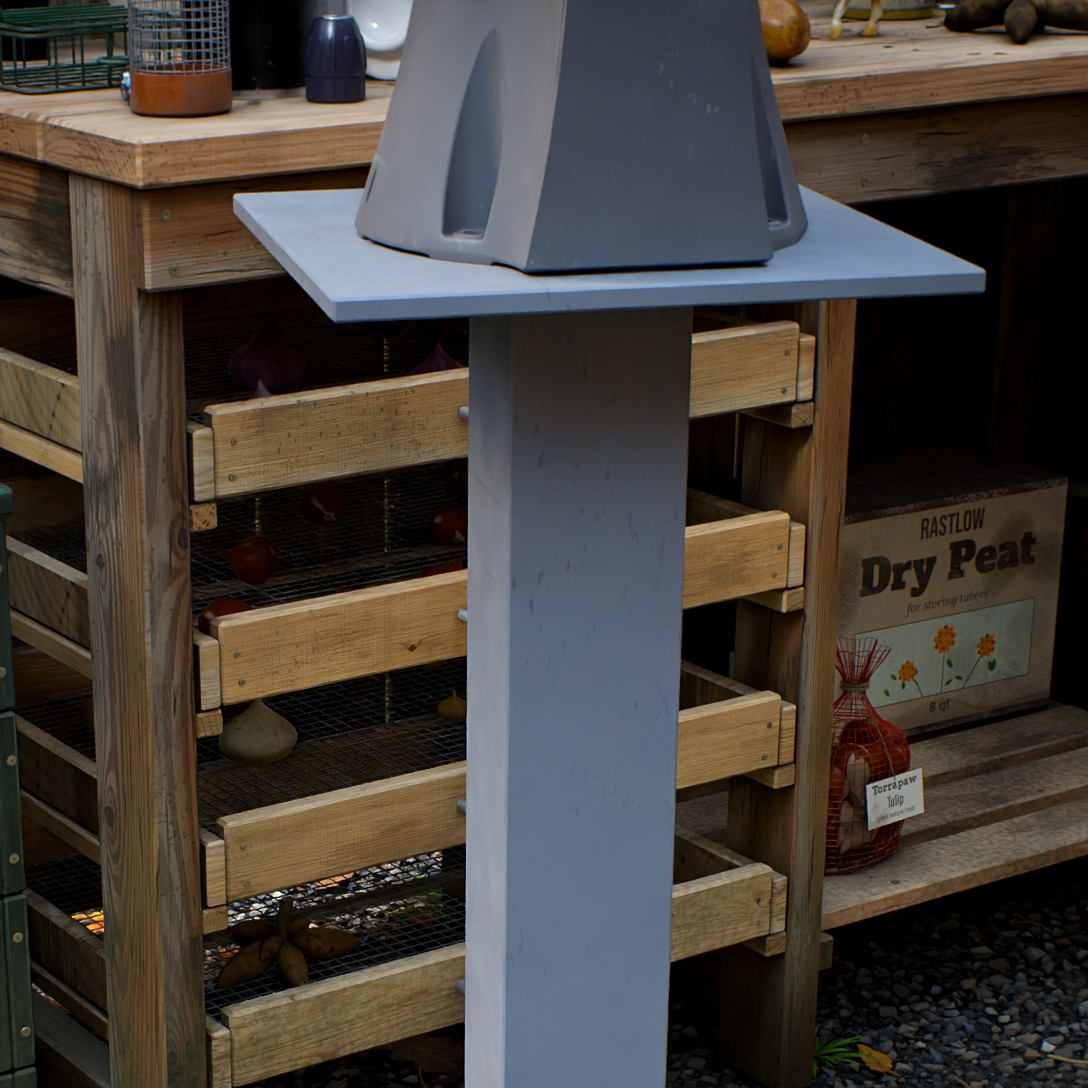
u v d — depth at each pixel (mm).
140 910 2063
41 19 2051
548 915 1628
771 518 2241
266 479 1974
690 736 2265
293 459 1980
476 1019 1720
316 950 2287
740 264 1430
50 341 2388
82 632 2144
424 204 1454
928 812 2655
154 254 1850
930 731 2881
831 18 2472
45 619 2195
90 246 1910
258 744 2291
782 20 2100
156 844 2022
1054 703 2999
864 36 2335
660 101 1379
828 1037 2566
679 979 2545
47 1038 2264
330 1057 2169
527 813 1602
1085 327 2987
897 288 1406
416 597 2076
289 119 1888
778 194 1478
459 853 2546
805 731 2334
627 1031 1666
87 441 1976
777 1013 2435
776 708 2307
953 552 2800
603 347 1509
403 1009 2193
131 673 1994
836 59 2183
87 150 1867
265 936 2303
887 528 2746
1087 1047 2564
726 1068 2531
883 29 2385
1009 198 2864
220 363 2336
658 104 1380
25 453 2153
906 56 2197
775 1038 2445
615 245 1402
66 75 2099
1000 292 2900
